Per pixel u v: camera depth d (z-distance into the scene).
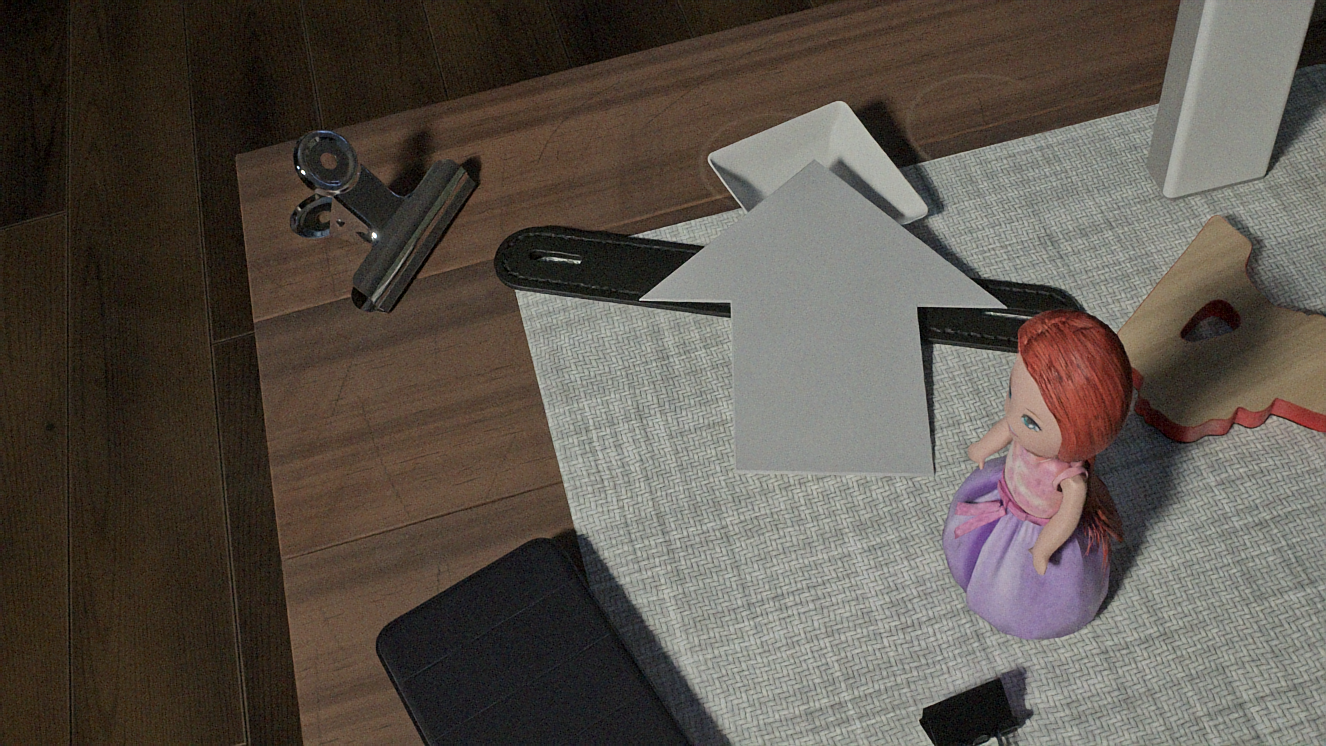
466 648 0.466
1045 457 0.417
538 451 0.529
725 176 0.582
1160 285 0.535
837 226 0.561
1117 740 0.437
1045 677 0.453
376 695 0.473
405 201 0.600
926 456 0.507
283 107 1.854
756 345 0.530
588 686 0.452
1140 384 0.513
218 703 1.326
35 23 2.023
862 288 0.545
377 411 0.548
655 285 0.567
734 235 0.557
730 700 0.458
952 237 0.573
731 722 0.453
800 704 0.455
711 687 0.461
